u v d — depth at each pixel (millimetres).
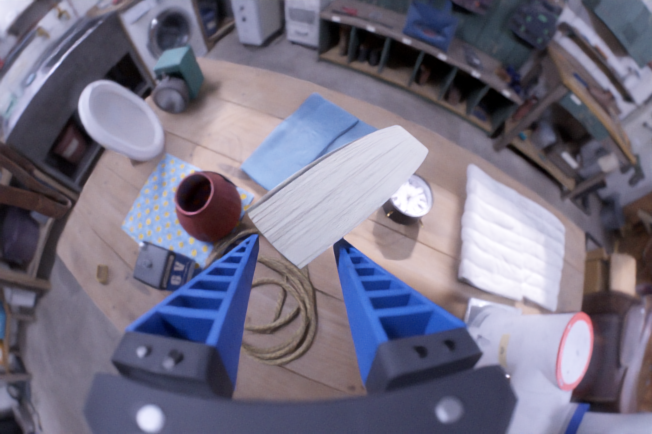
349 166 132
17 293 641
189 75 475
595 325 393
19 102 447
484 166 529
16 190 62
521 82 1307
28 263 767
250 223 438
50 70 512
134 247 399
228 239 416
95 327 939
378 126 535
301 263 118
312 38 1656
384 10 1365
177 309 66
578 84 786
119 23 803
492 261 424
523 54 1129
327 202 126
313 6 1363
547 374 187
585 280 544
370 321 72
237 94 542
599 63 716
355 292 91
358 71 1681
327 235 122
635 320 258
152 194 435
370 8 1356
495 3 927
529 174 1551
